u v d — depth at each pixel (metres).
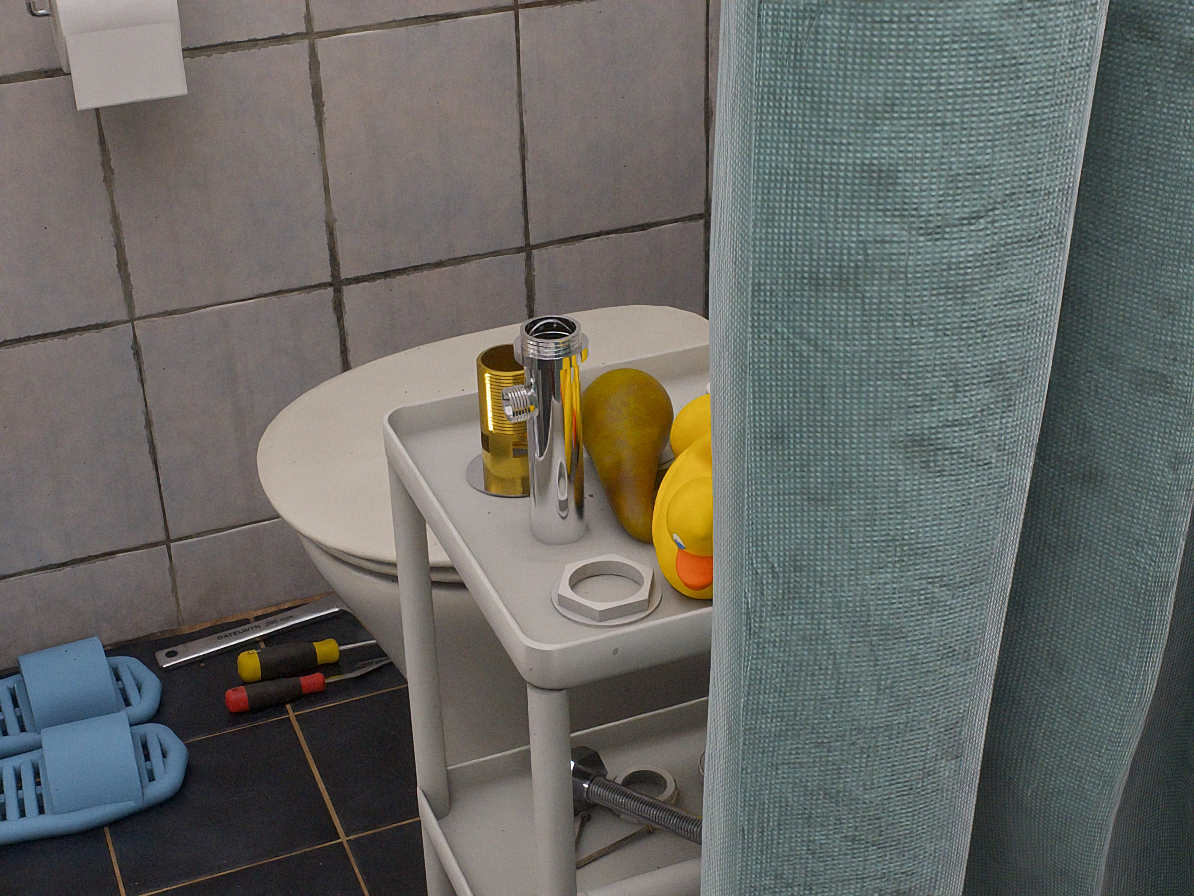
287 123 1.793
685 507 0.986
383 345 1.941
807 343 0.720
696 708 1.412
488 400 1.131
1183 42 0.697
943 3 0.654
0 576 1.897
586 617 1.030
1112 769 0.855
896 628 0.778
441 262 1.923
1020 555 0.856
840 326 0.715
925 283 0.705
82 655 1.854
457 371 1.583
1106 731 0.848
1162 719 0.971
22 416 1.827
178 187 1.781
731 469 0.681
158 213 1.785
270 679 1.926
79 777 1.722
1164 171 0.722
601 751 1.395
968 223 0.695
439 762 1.318
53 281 1.777
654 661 0.993
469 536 1.109
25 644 1.943
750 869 0.831
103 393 1.848
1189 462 0.773
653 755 1.397
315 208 1.843
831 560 0.763
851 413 0.732
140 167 1.758
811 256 0.703
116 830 1.730
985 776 0.927
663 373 1.262
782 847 0.828
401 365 1.601
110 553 1.934
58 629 1.949
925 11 0.656
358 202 1.857
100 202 1.759
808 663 0.784
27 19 1.659
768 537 0.761
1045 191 0.697
